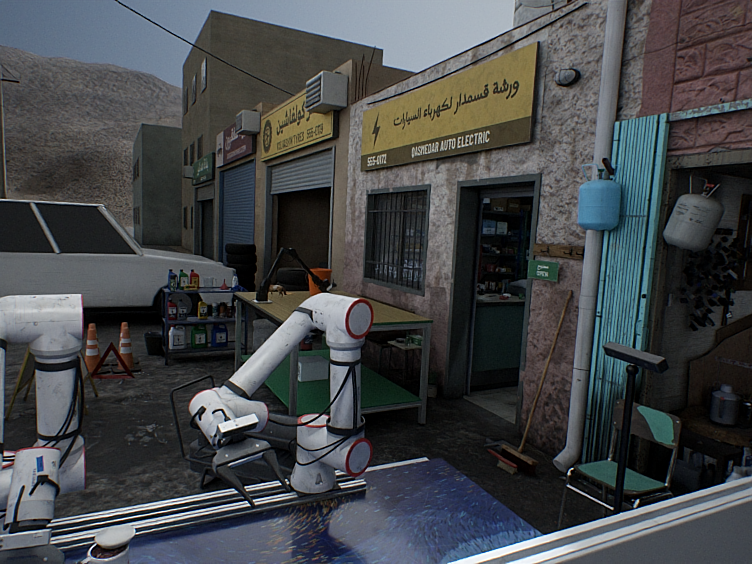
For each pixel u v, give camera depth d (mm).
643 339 3139
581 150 3618
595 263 3414
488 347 5399
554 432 3868
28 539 940
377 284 6369
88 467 3386
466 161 4778
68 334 1274
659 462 3647
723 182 3578
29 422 4069
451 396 5122
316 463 1633
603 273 3366
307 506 1616
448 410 4796
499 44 4353
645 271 3103
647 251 3090
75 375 1321
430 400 5060
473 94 4556
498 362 5488
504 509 1654
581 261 3632
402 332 5613
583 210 3203
